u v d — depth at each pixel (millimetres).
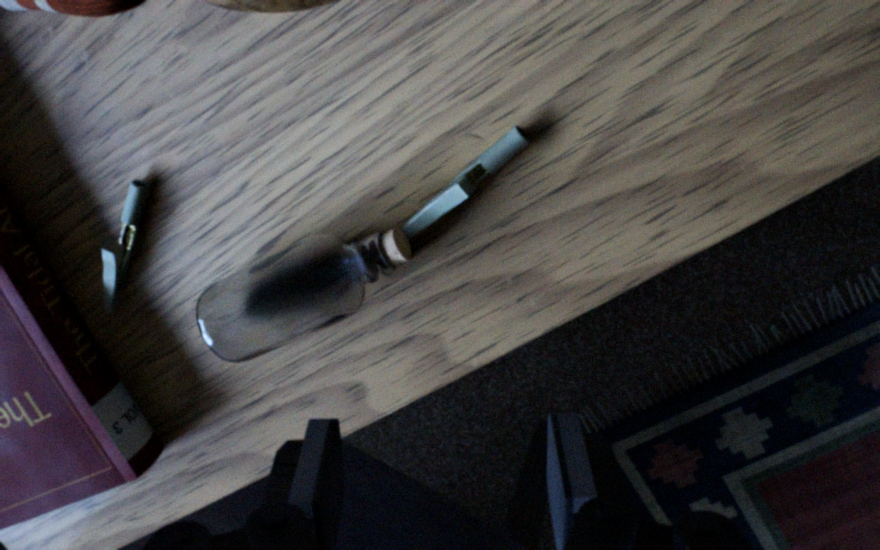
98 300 472
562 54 384
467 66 393
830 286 1192
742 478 1313
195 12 406
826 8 357
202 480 502
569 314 426
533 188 407
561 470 199
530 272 422
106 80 426
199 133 427
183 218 445
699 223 399
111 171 443
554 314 427
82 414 460
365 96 406
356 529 947
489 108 398
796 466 1290
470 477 1402
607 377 1299
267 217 436
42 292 452
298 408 472
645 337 1267
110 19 414
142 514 521
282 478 205
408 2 388
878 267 1170
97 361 470
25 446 477
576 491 192
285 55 406
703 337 1251
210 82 417
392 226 426
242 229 441
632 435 1319
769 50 367
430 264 430
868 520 1301
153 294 464
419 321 441
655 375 1285
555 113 394
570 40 381
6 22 425
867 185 1135
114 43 418
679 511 1351
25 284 445
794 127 376
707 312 1237
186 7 406
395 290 438
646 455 1327
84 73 427
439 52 393
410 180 417
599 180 401
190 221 445
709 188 393
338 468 221
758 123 379
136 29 414
